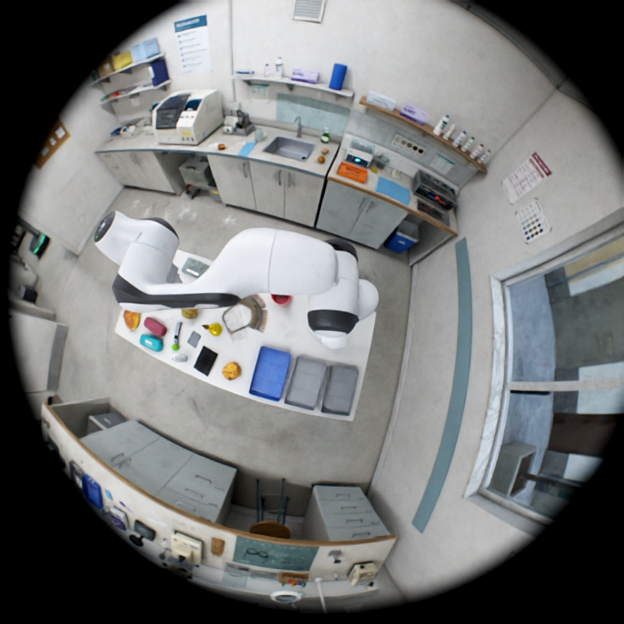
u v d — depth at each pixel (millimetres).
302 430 1564
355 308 374
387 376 1908
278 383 885
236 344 904
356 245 2330
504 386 858
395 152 1563
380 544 595
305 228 2251
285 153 1627
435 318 1698
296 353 959
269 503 1196
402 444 1408
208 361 831
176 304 239
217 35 565
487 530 312
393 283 2277
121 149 1094
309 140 1546
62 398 748
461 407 1010
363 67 875
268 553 467
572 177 453
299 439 1526
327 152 1525
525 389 700
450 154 1366
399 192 1536
